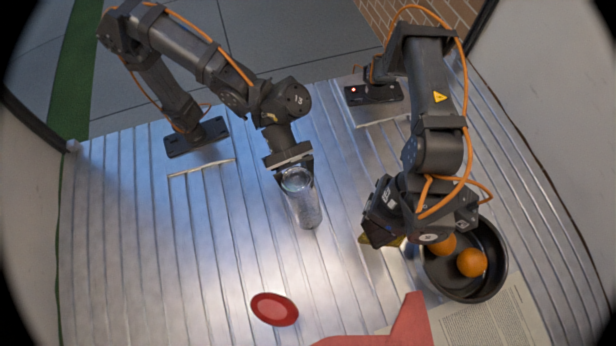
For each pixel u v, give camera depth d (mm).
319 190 791
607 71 551
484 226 680
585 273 687
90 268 672
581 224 729
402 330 630
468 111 906
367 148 838
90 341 598
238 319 639
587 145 664
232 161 811
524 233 735
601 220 661
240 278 682
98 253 689
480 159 831
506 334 628
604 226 654
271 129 534
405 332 629
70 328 606
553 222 749
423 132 369
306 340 624
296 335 628
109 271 672
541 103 773
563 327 632
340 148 838
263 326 634
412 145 381
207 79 483
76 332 611
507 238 730
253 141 840
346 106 888
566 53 647
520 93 833
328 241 720
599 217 665
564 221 751
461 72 980
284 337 625
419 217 361
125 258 687
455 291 670
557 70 689
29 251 586
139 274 673
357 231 732
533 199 779
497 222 754
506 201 775
